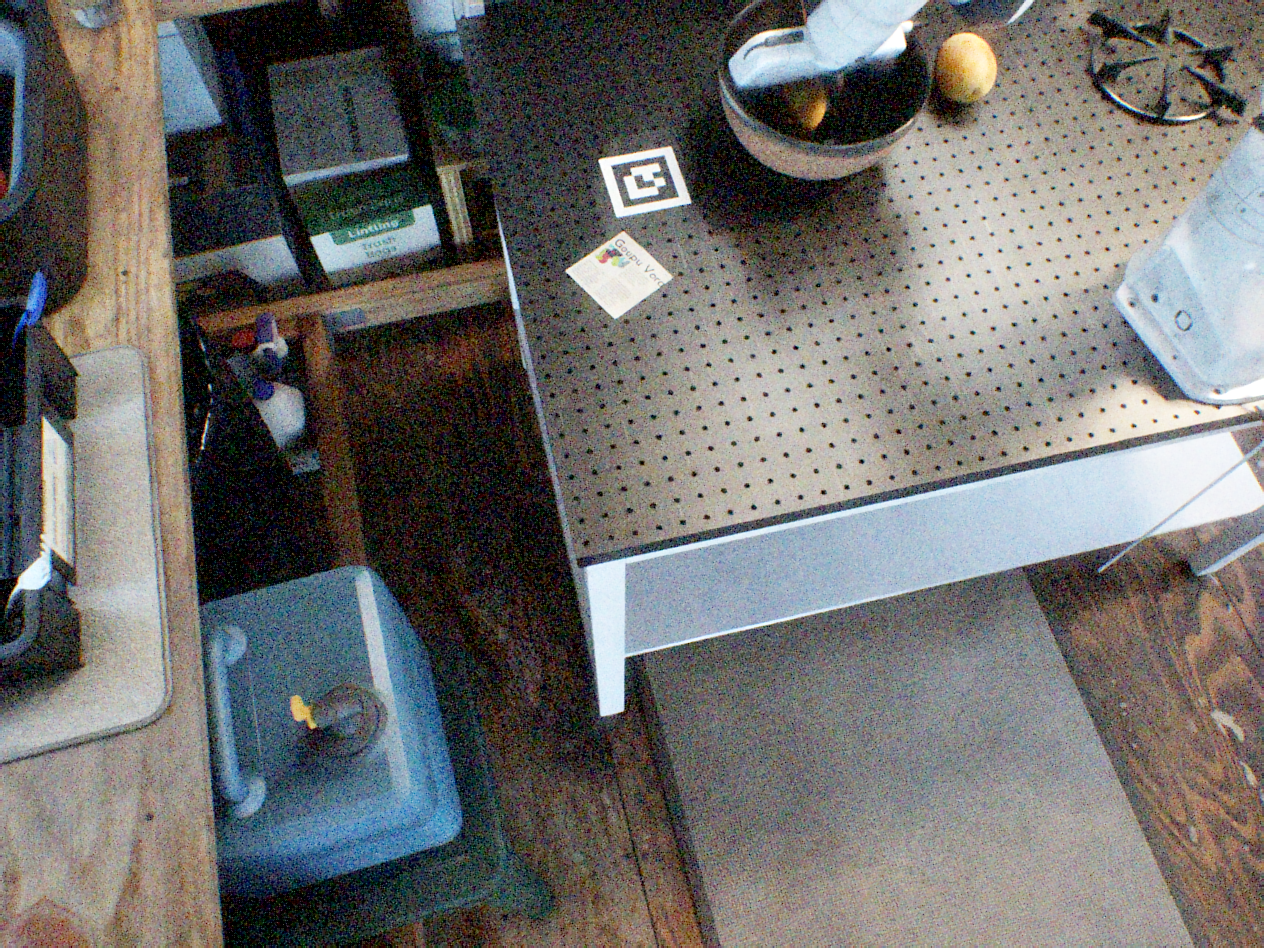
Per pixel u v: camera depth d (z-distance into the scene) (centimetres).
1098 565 187.2
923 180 117.8
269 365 190.7
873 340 107.8
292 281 195.9
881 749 171.1
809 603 158.5
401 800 97.9
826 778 168.8
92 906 78.2
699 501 99.0
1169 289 105.3
